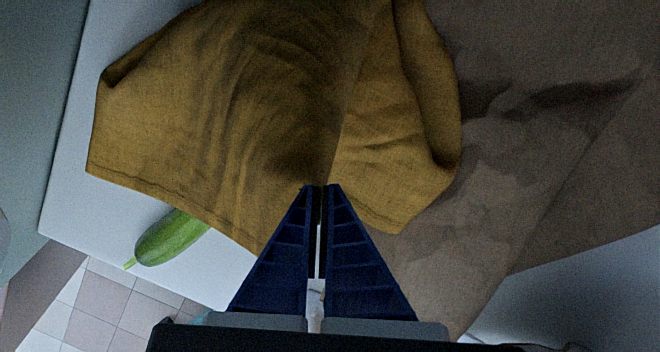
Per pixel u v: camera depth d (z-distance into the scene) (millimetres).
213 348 104
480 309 305
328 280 130
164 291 1472
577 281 322
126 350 1639
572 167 262
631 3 222
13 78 268
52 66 313
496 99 269
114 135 349
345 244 137
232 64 235
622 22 228
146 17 315
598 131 252
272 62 208
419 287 312
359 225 141
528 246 314
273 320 122
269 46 213
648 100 252
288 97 193
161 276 413
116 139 350
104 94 324
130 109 321
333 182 319
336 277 134
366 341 95
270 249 146
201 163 288
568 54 247
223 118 247
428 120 277
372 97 275
